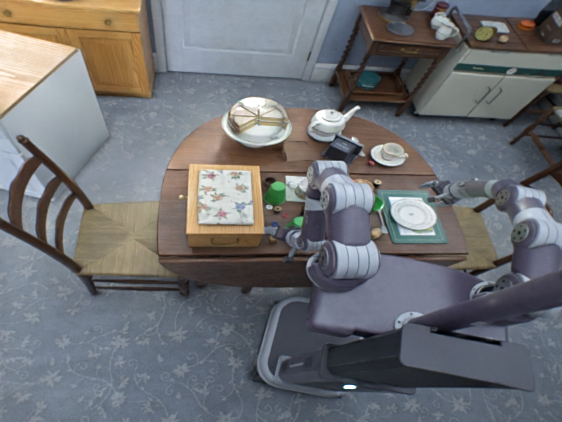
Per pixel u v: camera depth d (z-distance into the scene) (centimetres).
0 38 181.8
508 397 190.4
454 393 188.1
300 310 177.7
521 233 87.8
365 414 178.0
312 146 173.0
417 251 148.1
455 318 70.9
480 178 272.7
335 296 91.4
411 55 241.8
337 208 83.4
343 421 175.2
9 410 163.1
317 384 131.5
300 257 142.8
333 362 100.2
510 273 87.2
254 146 167.6
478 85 261.0
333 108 295.9
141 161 244.6
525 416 187.0
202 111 276.6
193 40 271.3
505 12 261.9
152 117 267.2
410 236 151.1
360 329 87.8
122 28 219.9
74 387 169.8
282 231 123.8
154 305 194.5
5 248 201.6
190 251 136.4
